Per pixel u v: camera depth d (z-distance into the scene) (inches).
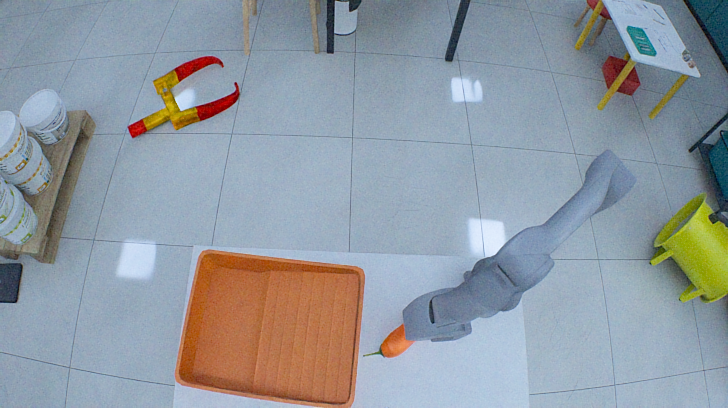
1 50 94.00
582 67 97.48
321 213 76.37
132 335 65.04
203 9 99.52
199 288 36.30
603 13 91.52
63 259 69.71
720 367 65.64
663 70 101.23
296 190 78.11
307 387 33.63
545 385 64.74
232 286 38.56
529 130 87.06
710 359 66.38
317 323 35.95
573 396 63.89
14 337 62.43
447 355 36.93
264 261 37.09
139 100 85.99
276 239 73.85
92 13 99.69
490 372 36.36
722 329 69.11
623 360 66.58
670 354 66.95
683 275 74.15
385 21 99.29
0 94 86.74
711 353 66.92
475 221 77.15
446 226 76.44
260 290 38.25
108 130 82.36
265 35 95.45
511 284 24.34
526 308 70.45
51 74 89.52
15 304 65.07
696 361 66.26
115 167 78.55
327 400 32.96
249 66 90.90
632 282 73.16
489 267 25.63
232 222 74.79
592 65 98.26
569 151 85.41
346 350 34.59
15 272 66.55
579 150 85.74
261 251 40.33
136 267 70.16
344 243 74.15
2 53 93.44
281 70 90.65
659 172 84.98
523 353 37.17
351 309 36.09
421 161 82.09
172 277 69.85
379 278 39.77
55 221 71.92
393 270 40.17
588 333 68.72
